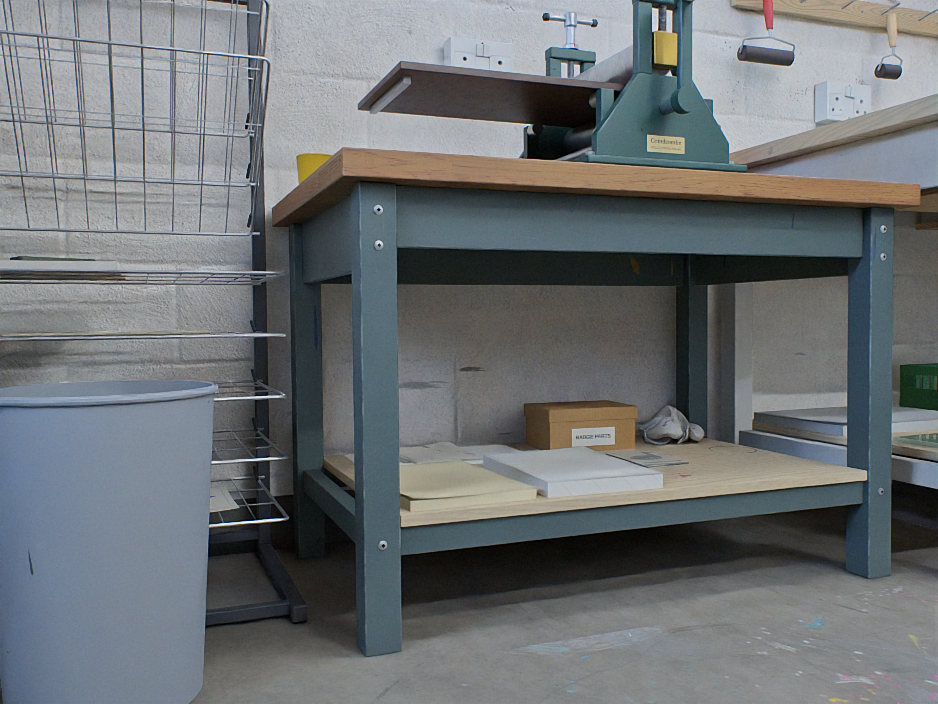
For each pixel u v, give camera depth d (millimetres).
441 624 1353
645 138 1349
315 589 1535
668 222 1404
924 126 1609
